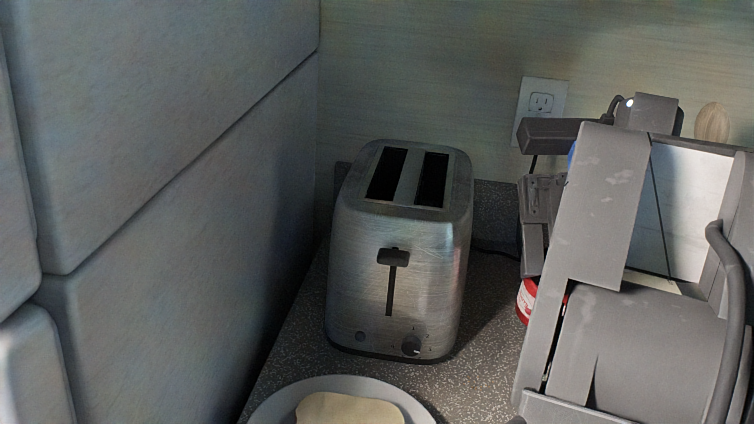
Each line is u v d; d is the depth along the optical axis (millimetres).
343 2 920
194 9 480
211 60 527
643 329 228
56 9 316
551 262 242
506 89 940
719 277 234
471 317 840
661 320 229
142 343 468
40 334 339
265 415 635
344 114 997
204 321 595
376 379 690
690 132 925
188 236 529
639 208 275
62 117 334
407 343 710
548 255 243
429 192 875
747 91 886
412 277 686
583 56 901
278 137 767
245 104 629
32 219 338
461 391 712
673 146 267
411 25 920
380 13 919
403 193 723
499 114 958
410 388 710
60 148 336
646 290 244
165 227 482
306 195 970
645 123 513
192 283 552
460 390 713
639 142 250
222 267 626
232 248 649
